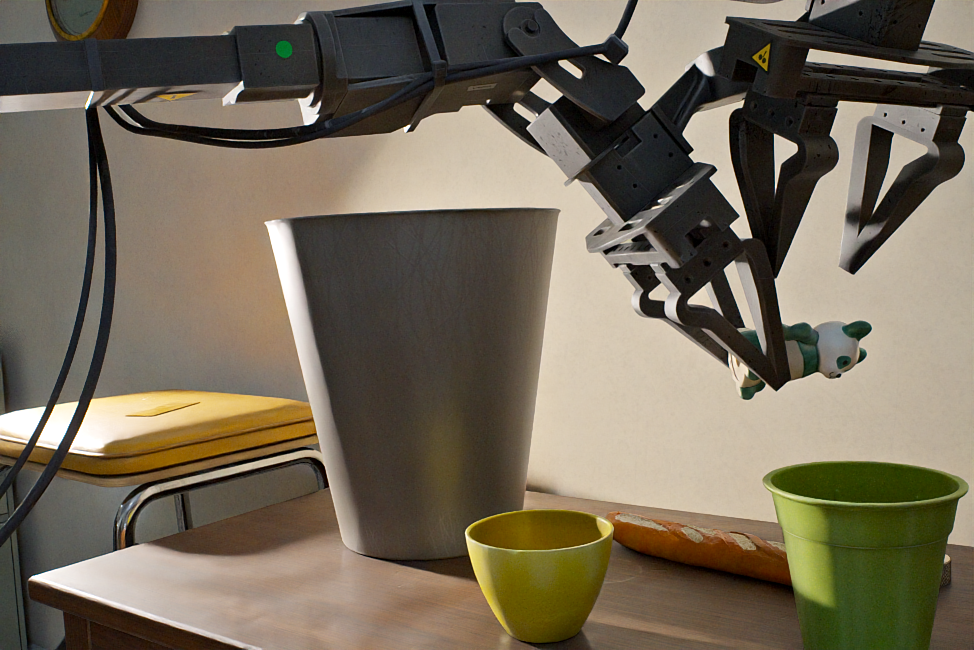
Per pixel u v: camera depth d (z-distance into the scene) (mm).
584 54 464
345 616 708
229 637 677
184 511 1435
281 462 1152
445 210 793
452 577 784
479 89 470
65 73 380
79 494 1772
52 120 1718
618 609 697
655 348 1052
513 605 629
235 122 1425
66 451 394
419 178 1227
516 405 852
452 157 1193
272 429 1136
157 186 1550
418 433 814
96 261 1672
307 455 1183
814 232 939
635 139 485
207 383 1518
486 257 812
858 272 918
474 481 831
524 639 644
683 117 482
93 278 1682
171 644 709
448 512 826
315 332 827
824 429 950
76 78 382
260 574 813
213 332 1498
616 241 458
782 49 393
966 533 880
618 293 1073
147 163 1561
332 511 1010
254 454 1123
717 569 763
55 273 1754
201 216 1491
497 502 848
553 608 624
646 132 480
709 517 922
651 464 1067
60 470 1058
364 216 789
